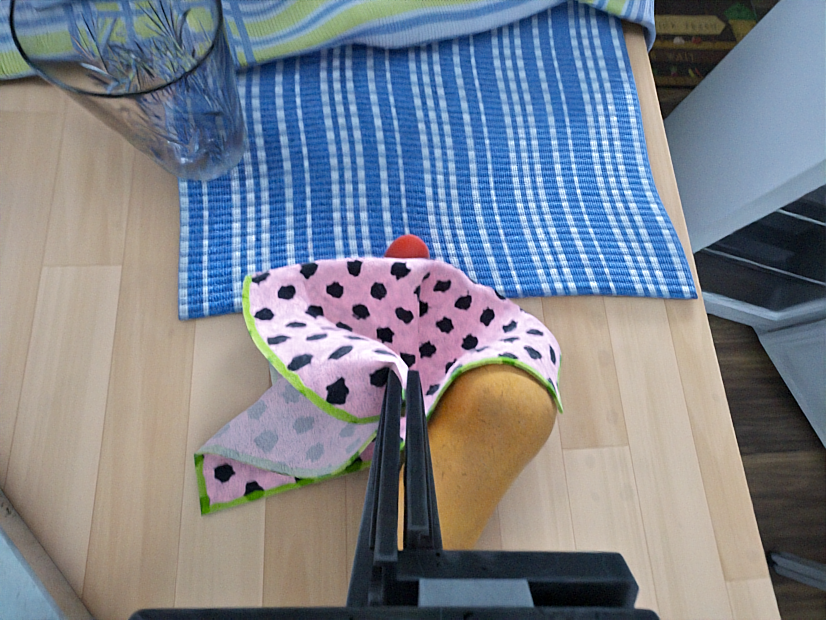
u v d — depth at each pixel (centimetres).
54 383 23.2
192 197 26.3
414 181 28.2
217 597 21.6
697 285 28.9
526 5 30.9
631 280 28.1
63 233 25.3
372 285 23.6
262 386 24.3
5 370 23.1
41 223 25.3
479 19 30.3
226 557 22.1
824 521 117.5
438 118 29.8
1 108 26.8
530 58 31.9
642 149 30.8
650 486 25.3
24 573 19.7
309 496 23.2
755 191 79.5
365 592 13.5
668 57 151.6
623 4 32.1
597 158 30.4
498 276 27.1
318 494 23.2
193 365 24.2
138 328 24.4
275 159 27.7
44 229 25.2
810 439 123.0
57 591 20.1
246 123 28.0
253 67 29.2
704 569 24.4
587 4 33.8
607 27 33.3
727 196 86.6
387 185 28.0
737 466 26.1
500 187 28.9
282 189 27.2
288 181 27.4
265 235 26.3
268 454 21.5
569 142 30.5
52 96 27.3
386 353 17.0
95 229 25.5
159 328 24.5
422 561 9.3
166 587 21.5
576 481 24.9
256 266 25.7
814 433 123.5
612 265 28.3
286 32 28.6
